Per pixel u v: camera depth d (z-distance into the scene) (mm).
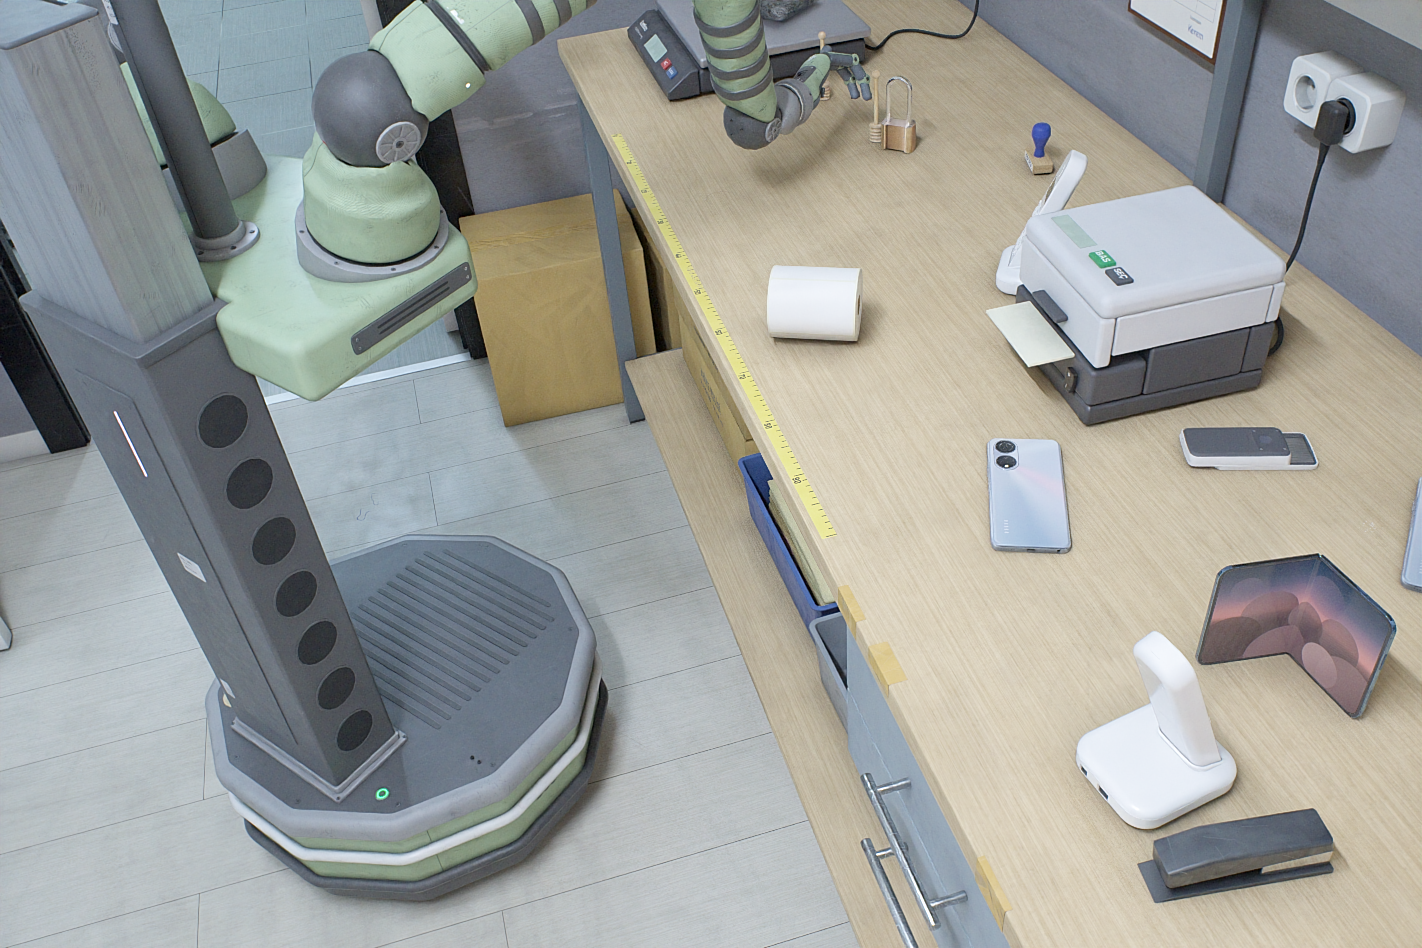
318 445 2914
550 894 1970
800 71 1753
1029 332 1357
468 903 1969
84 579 2622
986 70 2068
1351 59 1404
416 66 1261
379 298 1374
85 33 1174
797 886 1946
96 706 2347
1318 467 1266
